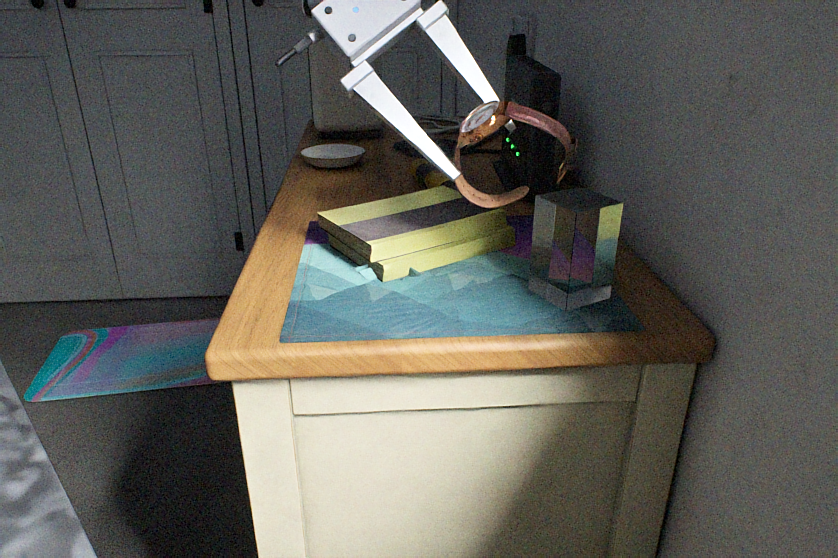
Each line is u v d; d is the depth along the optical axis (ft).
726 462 1.618
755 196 1.458
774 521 1.424
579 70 2.681
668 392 1.740
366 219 2.067
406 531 1.947
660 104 1.930
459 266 2.006
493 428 1.799
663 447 1.822
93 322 7.105
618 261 2.041
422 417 1.768
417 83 6.700
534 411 1.782
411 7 1.634
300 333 1.632
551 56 3.097
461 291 1.845
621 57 2.222
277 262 2.051
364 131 3.650
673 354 1.628
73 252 7.285
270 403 1.679
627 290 1.851
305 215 2.460
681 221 1.819
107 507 4.600
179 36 6.382
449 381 1.694
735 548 1.588
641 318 1.698
